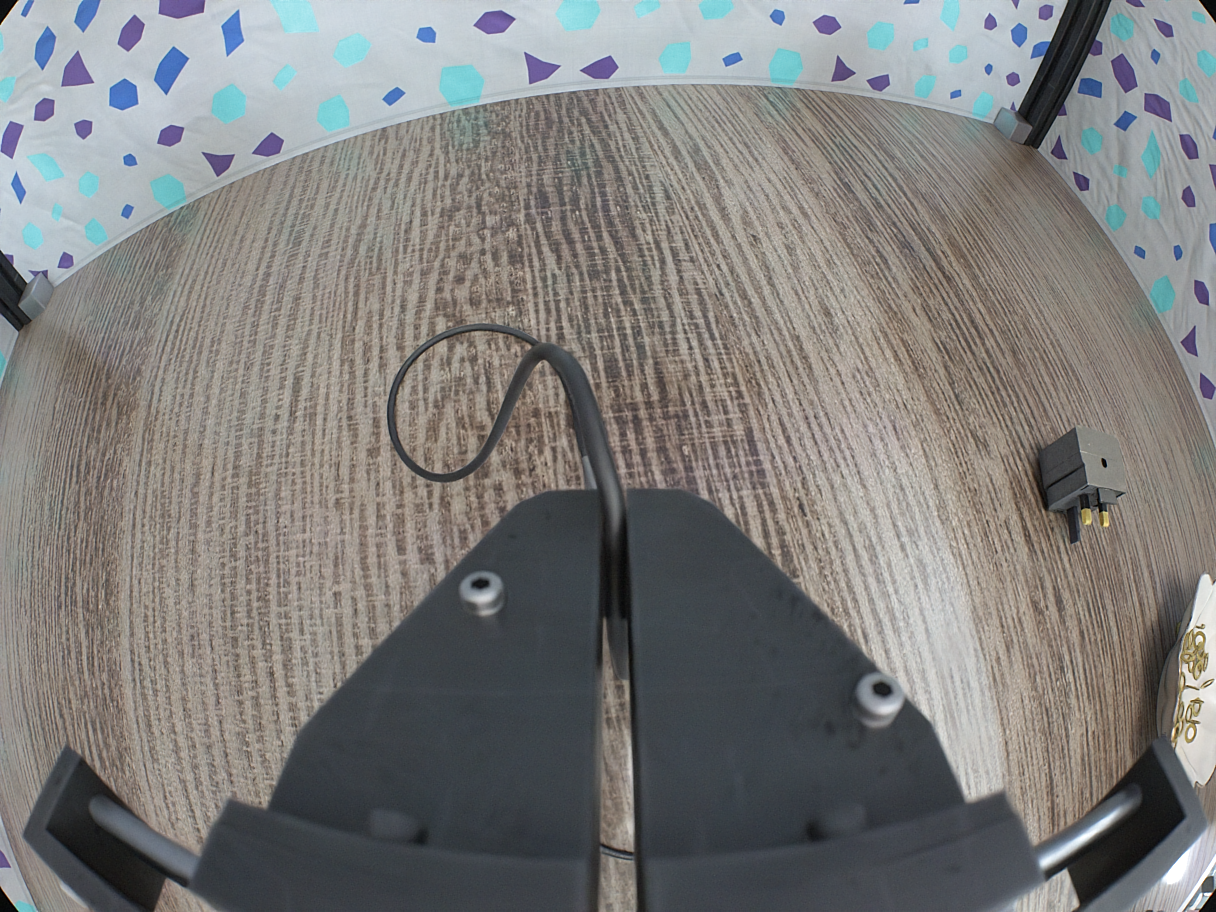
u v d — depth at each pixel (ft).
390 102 1.238
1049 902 0.501
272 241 1.116
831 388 0.968
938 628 0.787
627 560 0.309
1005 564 0.831
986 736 0.700
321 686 0.730
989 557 0.837
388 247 1.091
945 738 0.706
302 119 1.169
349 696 0.179
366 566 0.814
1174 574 0.800
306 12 0.854
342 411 0.924
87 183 0.902
